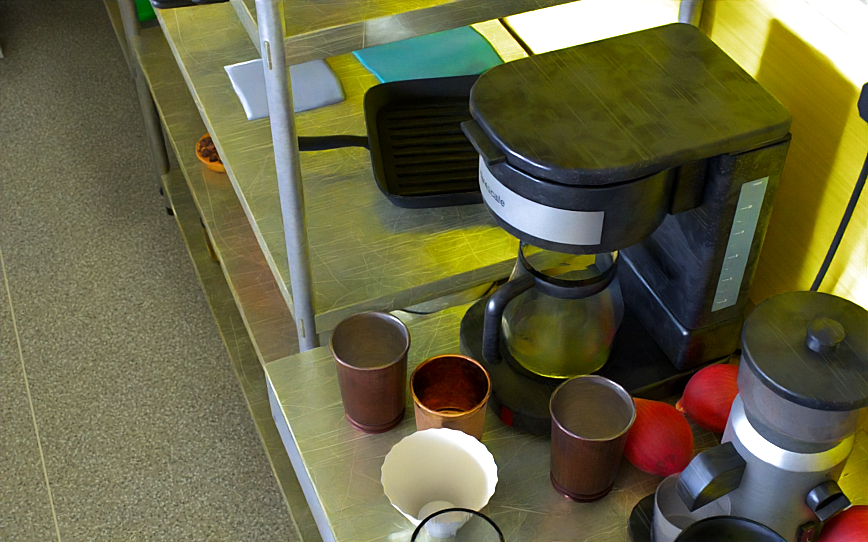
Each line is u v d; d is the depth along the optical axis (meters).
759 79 1.158
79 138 2.998
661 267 1.128
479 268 1.332
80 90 3.161
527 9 1.103
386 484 1.030
